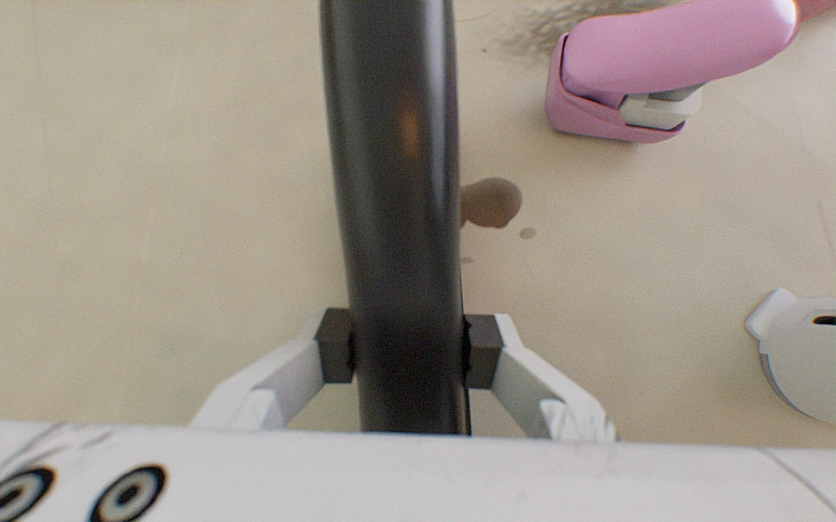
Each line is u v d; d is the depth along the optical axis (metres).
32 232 0.172
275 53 0.183
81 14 0.189
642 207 0.168
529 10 0.184
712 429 0.154
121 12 0.188
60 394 0.161
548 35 0.181
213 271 0.168
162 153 0.177
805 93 0.174
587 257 0.165
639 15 0.126
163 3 0.189
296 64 0.182
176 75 0.183
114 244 0.171
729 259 0.164
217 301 0.166
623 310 0.162
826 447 0.152
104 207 0.173
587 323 0.161
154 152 0.177
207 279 0.167
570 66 0.133
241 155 0.176
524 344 0.160
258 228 0.170
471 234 0.168
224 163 0.175
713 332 0.159
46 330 0.166
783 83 0.175
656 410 0.155
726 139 0.172
